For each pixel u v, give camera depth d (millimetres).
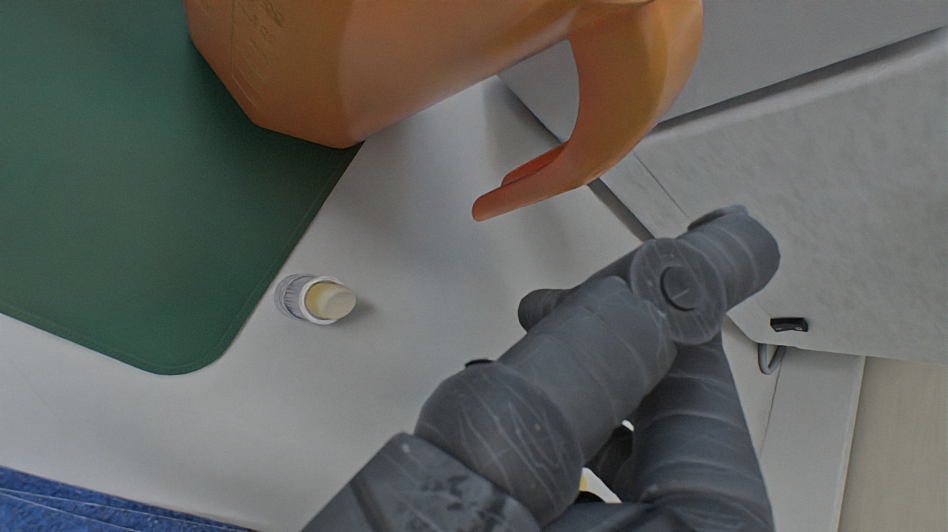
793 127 180
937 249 202
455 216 230
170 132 160
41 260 140
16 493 130
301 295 144
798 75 173
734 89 177
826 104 166
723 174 220
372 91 123
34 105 140
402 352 211
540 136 264
